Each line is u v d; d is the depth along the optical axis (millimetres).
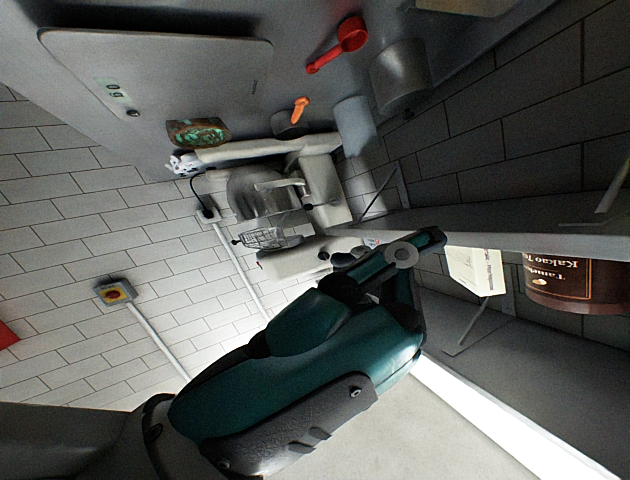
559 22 298
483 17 305
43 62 255
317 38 315
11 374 791
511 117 384
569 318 450
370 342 53
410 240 69
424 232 69
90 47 232
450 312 626
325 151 754
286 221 1098
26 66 255
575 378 370
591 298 260
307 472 916
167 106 364
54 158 751
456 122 463
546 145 363
